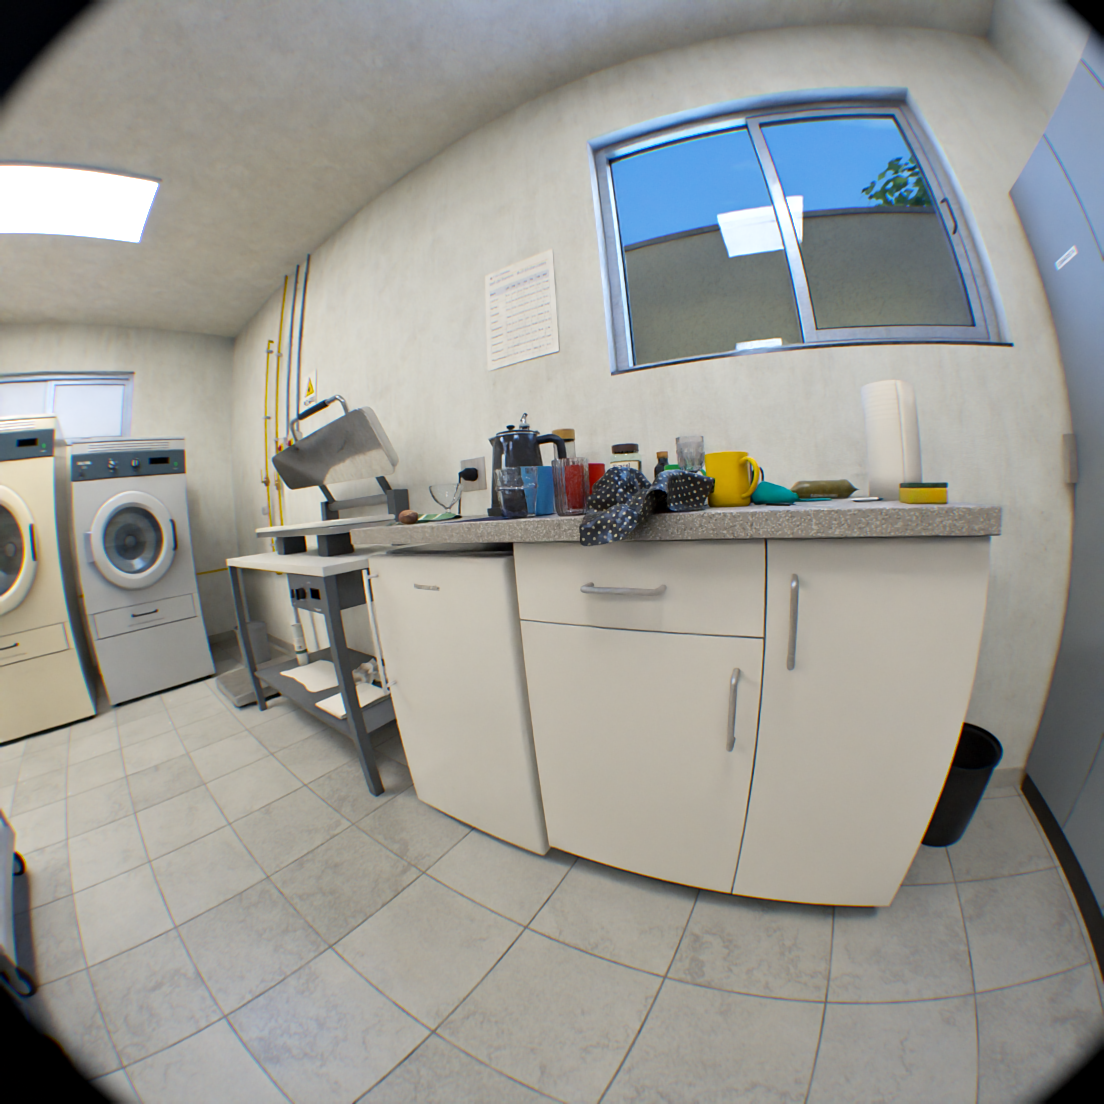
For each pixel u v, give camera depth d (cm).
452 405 148.8
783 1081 23.0
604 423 121.5
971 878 48.8
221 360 262.5
